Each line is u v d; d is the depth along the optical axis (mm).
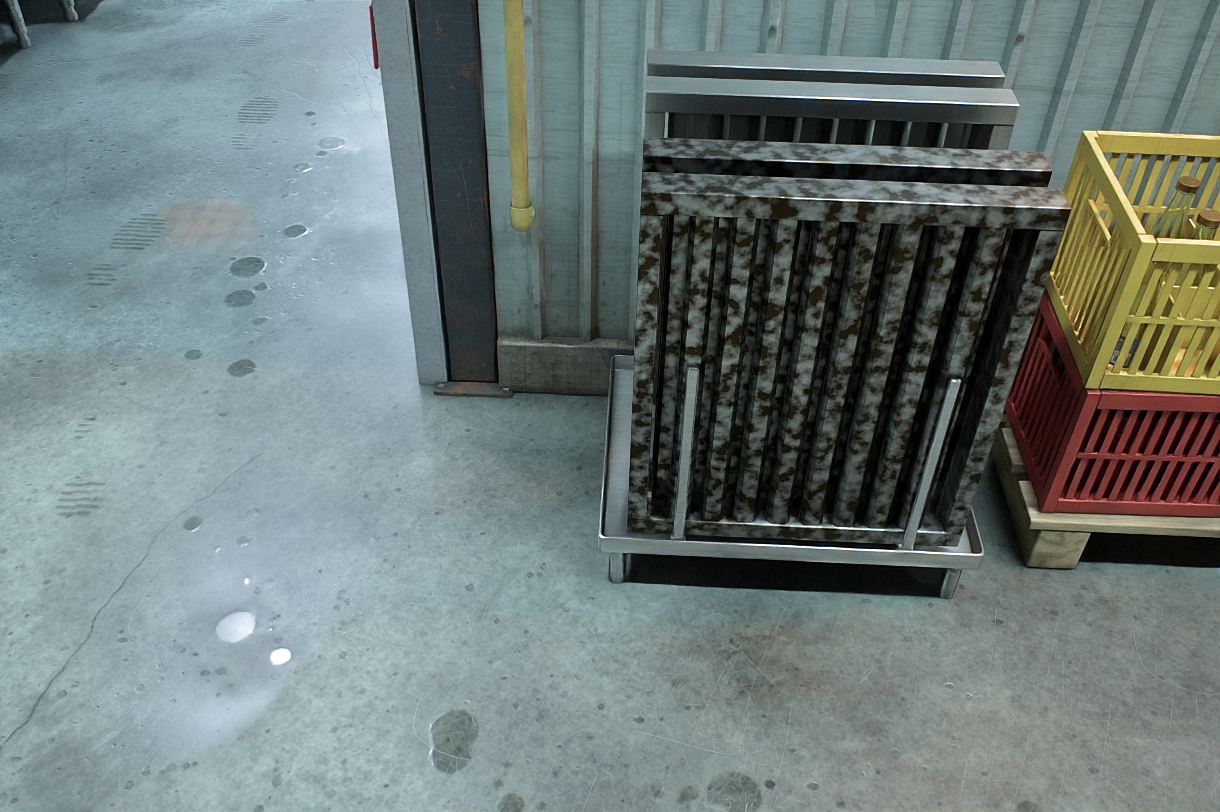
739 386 1495
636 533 1736
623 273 1953
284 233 2511
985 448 1536
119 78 3075
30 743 1546
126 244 2468
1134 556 1835
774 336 1428
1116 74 1674
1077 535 1757
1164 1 1590
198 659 1654
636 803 1494
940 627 1720
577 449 2003
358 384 2126
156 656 1657
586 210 1858
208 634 1688
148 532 1839
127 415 2050
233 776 1514
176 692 1611
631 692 1624
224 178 2686
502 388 2107
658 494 1690
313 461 1969
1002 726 1592
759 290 1434
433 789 1504
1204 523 1743
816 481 1596
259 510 1879
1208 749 1569
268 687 1620
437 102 1744
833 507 1652
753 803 1497
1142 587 1786
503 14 1589
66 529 1841
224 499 1897
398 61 1703
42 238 2480
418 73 1733
